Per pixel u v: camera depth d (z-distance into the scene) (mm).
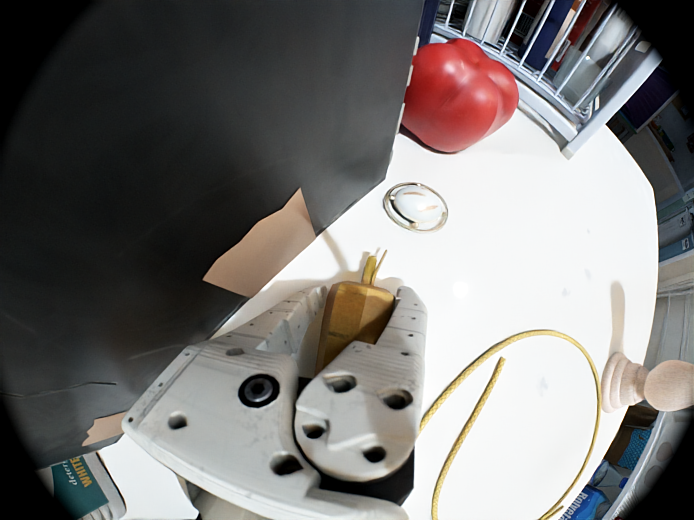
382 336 69
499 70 85
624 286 125
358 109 70
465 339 118
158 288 59
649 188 172
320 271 128
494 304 123
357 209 138
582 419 96
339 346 90
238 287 102
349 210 138
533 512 76
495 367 113
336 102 61
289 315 84
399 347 63
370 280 108
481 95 89
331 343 92
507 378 110
